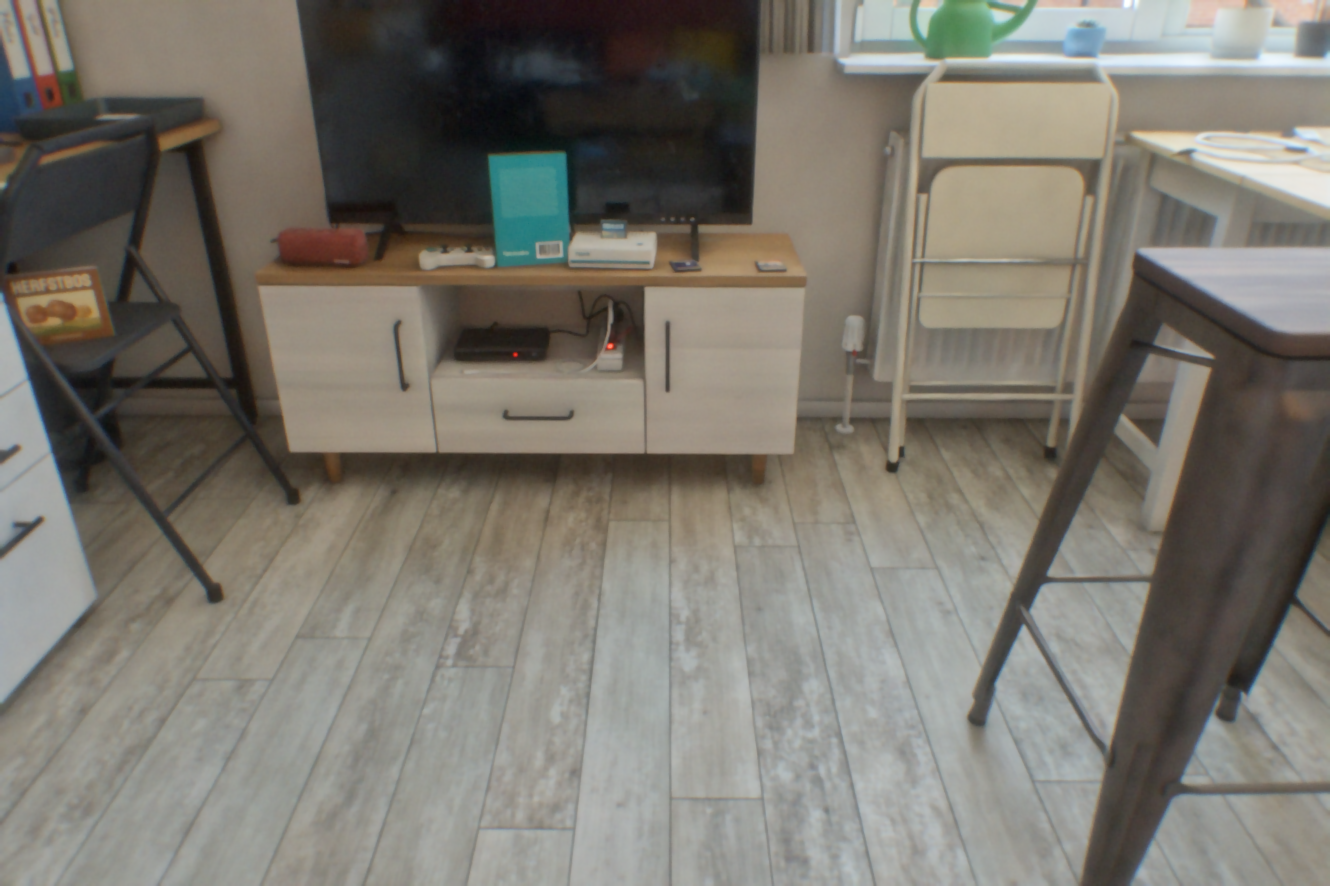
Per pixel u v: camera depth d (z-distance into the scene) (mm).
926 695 1542
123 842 1279
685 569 1862
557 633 1682
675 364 1989
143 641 1661
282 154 2208
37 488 1557
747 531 1988
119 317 1799
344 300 1930
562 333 2261
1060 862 1255
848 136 2186
